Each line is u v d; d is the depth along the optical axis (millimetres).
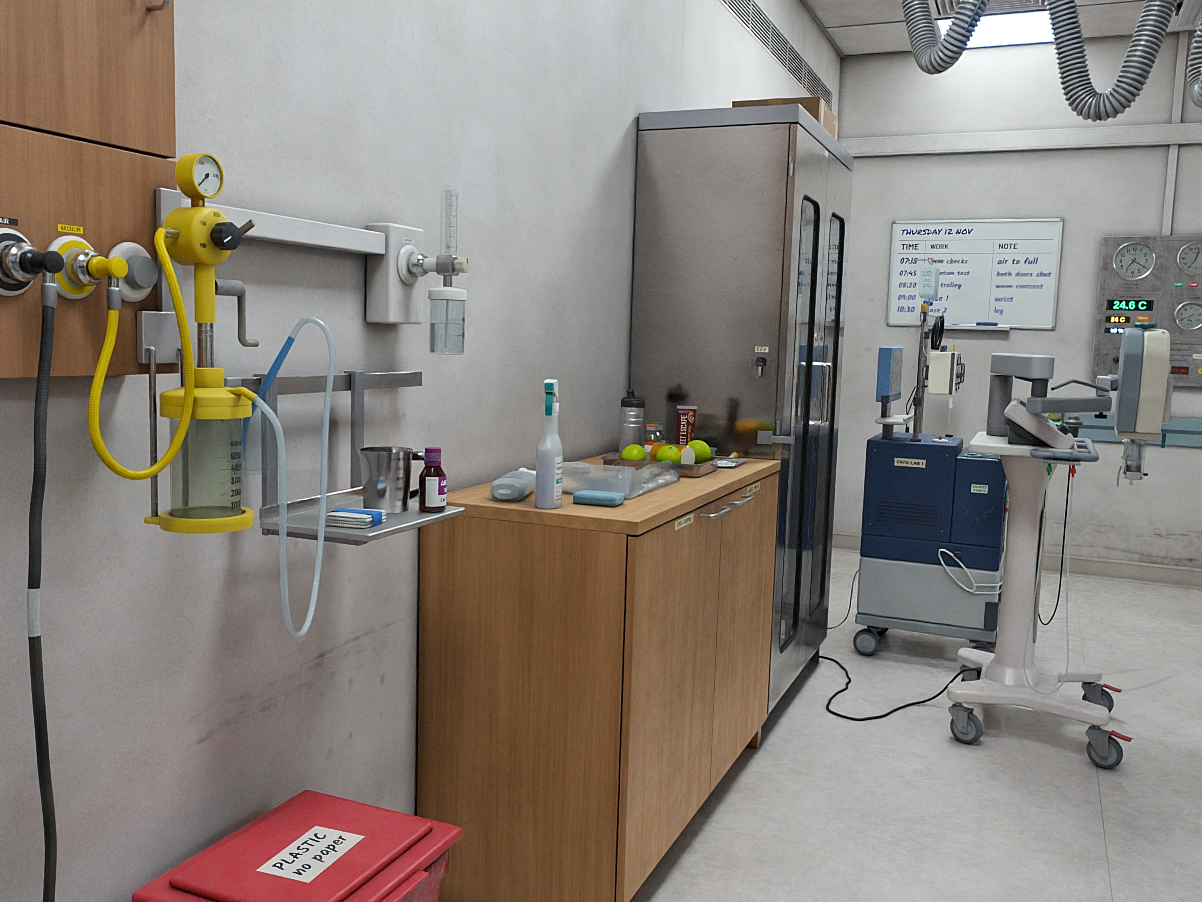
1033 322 5777
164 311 1418
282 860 1553
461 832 1701
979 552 3983
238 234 1368
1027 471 3307
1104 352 5618
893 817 2789
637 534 2043
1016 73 5709
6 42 1192
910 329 6049
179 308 1292
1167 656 4331
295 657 1900
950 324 5910
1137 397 3226
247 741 1797
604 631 2090
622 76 3104
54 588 1419
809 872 2488
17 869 1397
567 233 2831
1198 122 5392
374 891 1502
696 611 2453
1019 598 3381
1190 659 4299
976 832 2718
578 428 2991
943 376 5404
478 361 2436
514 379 2608
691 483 2588
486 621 2197
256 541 1782
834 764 3126
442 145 2229
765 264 3109
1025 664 3389
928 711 3600
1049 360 3006
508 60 2466
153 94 1389
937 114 5888
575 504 2219
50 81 1247
